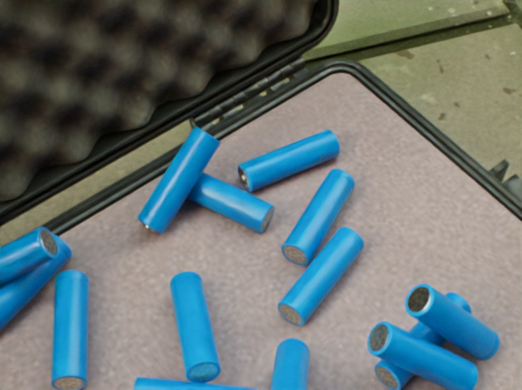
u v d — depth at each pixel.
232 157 0.446
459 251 0.422
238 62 0.456
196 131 0.409
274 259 0.413
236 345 0.387
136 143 0.434
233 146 0.451
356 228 0.426
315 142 0.437
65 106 0.394
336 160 0.449
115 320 0.391
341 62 0.484
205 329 0.369
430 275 0.413
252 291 0.403
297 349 0.369
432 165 0.451
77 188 0.489
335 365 0.384
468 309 0.390
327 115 0.466
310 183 0.440
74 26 0.381
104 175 0.495
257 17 0.449
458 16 0.585
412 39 0.579
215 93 0.451
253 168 0.426
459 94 0.546
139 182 0.433
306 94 0.474
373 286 0.408
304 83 0.477
